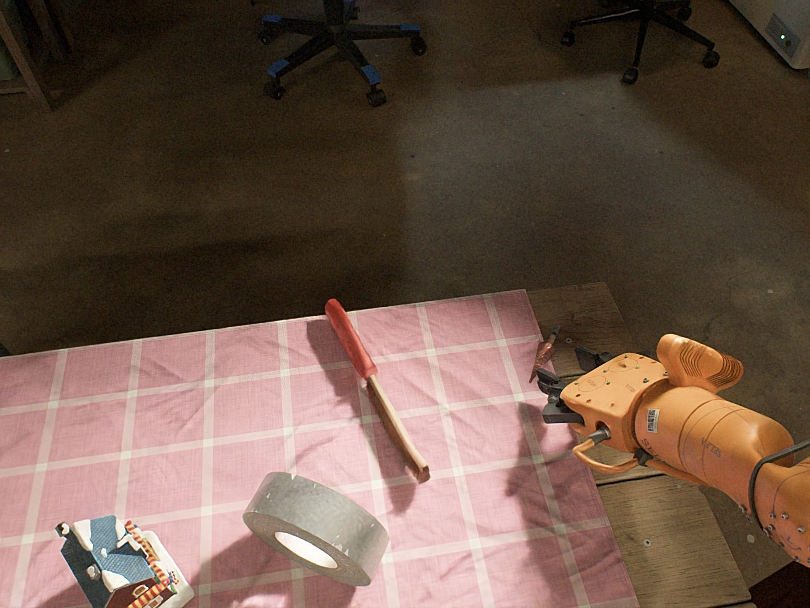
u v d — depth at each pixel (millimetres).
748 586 1424
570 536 681
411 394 786
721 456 497
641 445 590
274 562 666
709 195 2190
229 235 2082
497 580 654
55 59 2660
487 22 2879
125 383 797
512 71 2644
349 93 2554
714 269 1988
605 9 2945
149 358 819
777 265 1997
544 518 693
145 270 1992
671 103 2508
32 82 2371
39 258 2024
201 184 2231
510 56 2712
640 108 2489
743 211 2143
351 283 1958
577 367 811
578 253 2030
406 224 2110
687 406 547
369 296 1927
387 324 851
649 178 2243
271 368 809
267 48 2755
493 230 2092
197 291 1940
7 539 681
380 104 2484
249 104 2512
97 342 1828
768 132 2397
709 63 2630
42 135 2398
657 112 2473
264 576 657
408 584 652
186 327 1859
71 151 2341
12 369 810
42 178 2252
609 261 2009
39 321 1874
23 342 1829
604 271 1984
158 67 2669
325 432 755
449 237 2074
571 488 713
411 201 2176
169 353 824
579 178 2245
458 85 2585
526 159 2307
